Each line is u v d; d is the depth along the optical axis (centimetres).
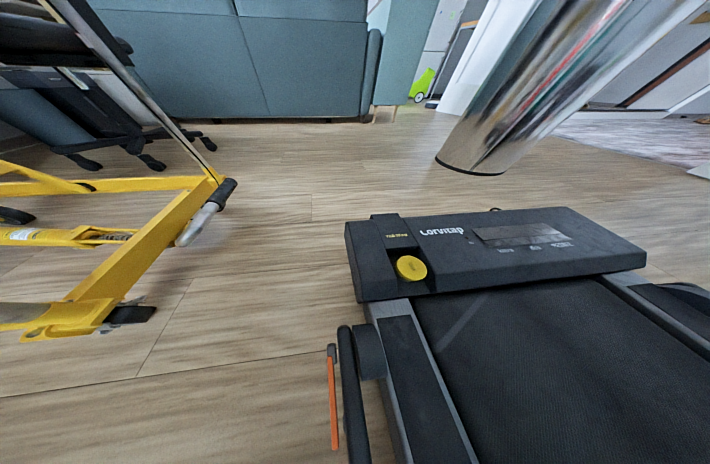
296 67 107.7
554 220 31.1
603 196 59.0
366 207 52.1
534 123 50.5
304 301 30.1
